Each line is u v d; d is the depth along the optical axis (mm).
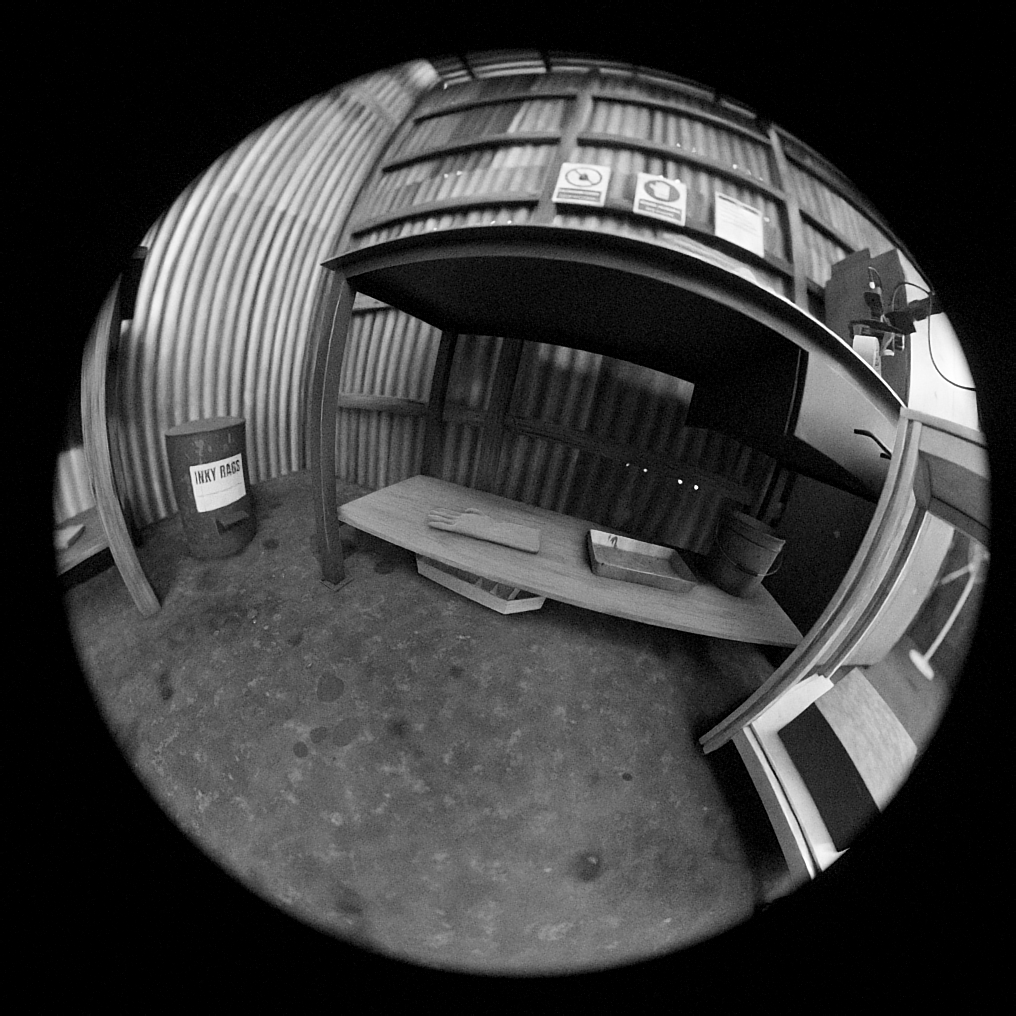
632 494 991
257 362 761
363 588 640
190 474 369
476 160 551
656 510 985
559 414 965
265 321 696
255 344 707
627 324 517
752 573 534
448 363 839
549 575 550
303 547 705
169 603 272
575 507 1070
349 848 117
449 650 541
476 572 522
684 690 507
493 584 731
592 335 677
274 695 287
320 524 539
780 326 210
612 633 689
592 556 613
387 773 258
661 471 882
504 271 382
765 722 267
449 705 415
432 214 703
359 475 1264
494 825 218
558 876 139
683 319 385
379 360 1027
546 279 392
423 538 577
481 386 993
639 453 882
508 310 607
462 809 235
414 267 371
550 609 747
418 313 631
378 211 724
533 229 236
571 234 234
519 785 291
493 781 292
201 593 365
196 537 425
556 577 548
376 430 1167
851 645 288
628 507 1013
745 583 561
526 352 907
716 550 644
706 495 916
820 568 509
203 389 541
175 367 363
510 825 221
